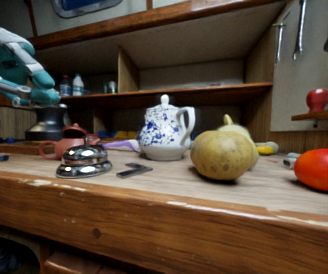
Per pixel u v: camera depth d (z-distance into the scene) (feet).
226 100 2.252
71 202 0.354
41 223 0.387
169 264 0.289
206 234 0.266
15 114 2.662
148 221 0.298
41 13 2.262
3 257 1.278
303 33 1.181
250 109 2.248
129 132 3.130
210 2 1.573
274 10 1.579
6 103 2.492
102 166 0.643
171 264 0.288
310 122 1.087
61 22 2.203
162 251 0.292
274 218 0.241
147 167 0.720
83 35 2.065
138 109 3.163
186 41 2.139
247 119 2.355
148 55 2.545
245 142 0.488
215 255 0.263
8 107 2.557
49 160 0.906
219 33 1.956
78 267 0.396
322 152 0.474
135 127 3.203
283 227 0.231
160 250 0.293
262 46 1.920
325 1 0.992
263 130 1.833
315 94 0.920
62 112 1.486
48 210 0.377
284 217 0.240
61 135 1.403
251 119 2.201
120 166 0.780
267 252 0.239
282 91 1.431
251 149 0.488
